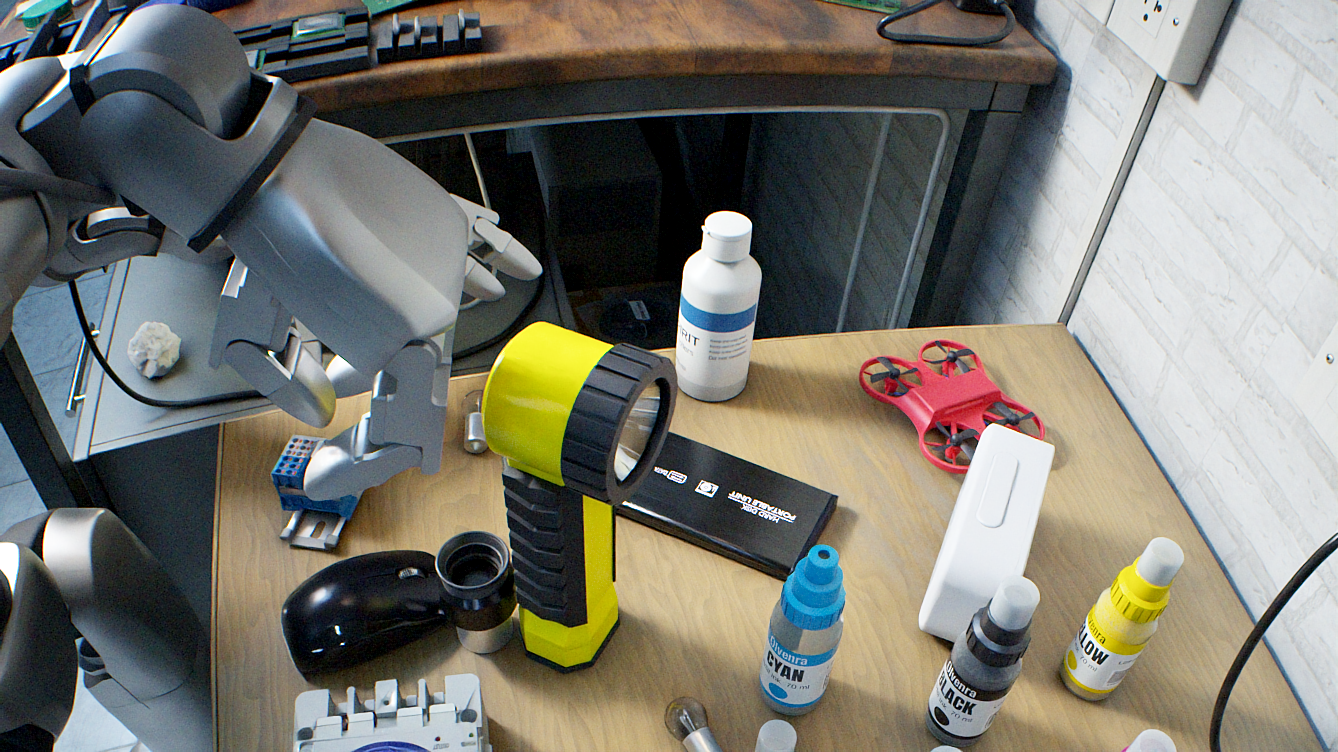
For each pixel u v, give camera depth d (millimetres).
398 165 310
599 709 562
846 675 601
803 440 688
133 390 792
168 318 876
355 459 353
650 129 2057
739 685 585
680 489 633
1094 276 774
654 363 412
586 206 1461
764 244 1508
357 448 355
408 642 558
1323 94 506
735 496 637
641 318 1476
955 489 690
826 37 656
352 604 526
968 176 809
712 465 647
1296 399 570
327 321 294
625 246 1556
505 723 548
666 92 661
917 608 634
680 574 616
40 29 494
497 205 957
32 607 536
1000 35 693
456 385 665
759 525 629
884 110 766
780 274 1469
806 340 742
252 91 273
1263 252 596
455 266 323
